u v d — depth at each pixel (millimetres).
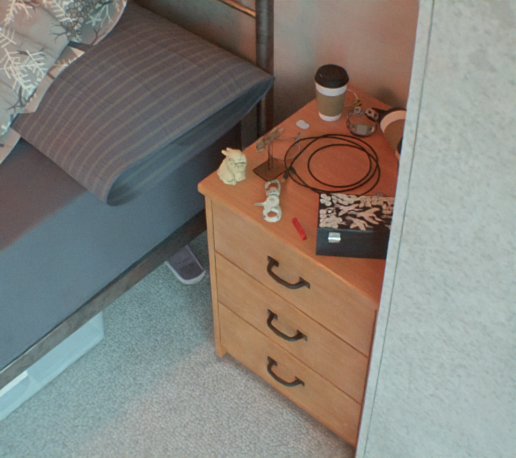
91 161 1673
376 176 1707
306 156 1746
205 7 2156
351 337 1644
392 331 1369
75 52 1807
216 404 2005
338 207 1557
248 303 1849
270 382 2032
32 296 1744
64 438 1944
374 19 1792
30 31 1758
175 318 2170
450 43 974
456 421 1382
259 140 1645
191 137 1835
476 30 937
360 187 1688
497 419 1302
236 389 2032
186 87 1789
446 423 1405
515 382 1224
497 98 971
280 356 1881
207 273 2265
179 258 2278
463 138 1042
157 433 1955
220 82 1817
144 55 1815
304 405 1932
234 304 1895
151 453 1920
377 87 1900
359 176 1708
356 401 1766
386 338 1392
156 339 2128
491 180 1047
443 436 1433
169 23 1957
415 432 1487
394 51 1805
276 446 1931
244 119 2307
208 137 1846
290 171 1715
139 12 1965
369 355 1640
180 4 2219
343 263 1562
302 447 1928
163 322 2162
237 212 1655
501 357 1216
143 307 2194
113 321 2165
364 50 1864
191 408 1998
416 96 1058
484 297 1173
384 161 1735
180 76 1797
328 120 1812
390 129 1725
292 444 1934
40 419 1977
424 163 1114
